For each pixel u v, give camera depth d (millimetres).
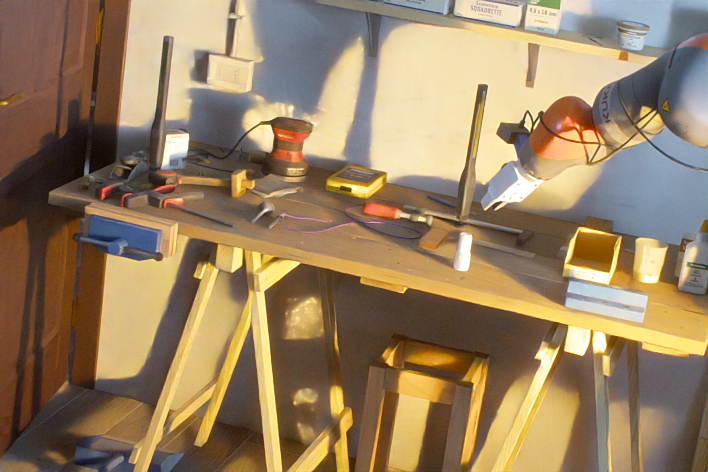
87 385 4531
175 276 4379
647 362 4024
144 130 4297
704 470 3958
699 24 3781
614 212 3958
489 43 3949
